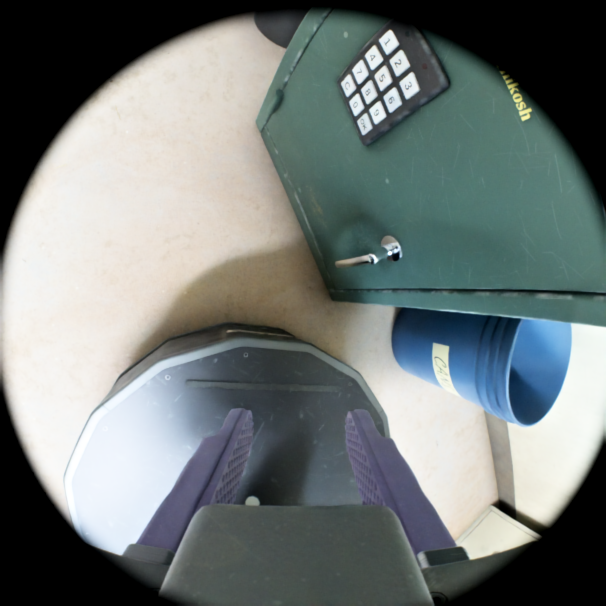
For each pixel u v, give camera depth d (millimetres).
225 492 97
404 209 373
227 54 559
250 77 588
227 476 98
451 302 380
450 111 249
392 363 841
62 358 507
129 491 358
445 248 347
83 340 521
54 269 485
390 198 385
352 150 399
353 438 134
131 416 353
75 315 511
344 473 503
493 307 323
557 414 760
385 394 843
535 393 639
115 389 385
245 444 136
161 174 546
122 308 546
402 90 268
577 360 640
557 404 748
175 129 543
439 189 311
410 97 265
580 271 218
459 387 625
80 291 510
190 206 577
